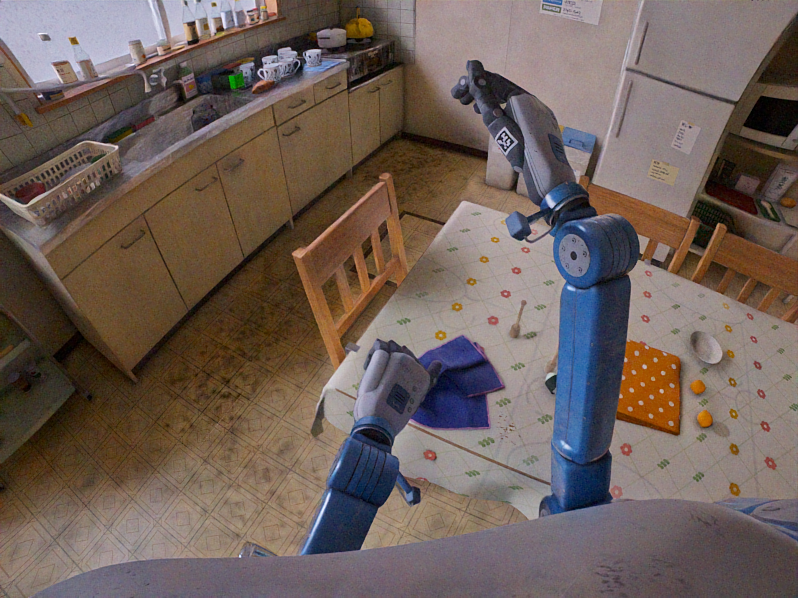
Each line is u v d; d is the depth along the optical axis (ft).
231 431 4.832
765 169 6.201
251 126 5.570
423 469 2.638
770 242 6.970
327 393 2.753
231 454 4.622
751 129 5.043
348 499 1.623
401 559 0.353
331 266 3.217
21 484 4.060
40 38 3.847
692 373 2.691
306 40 7.900
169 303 5.366
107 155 3.888
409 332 2.990
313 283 3.049
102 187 4.003
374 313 6.176
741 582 0.235
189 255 5.429
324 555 0.407
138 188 4.260
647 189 6.046
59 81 4.276
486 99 1.570
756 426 2.337
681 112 4.918
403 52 8.519
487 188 8.586
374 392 2.034
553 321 3.059
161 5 5.026
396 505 4.269
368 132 8.588
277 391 5.250
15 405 4.434
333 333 3.443
